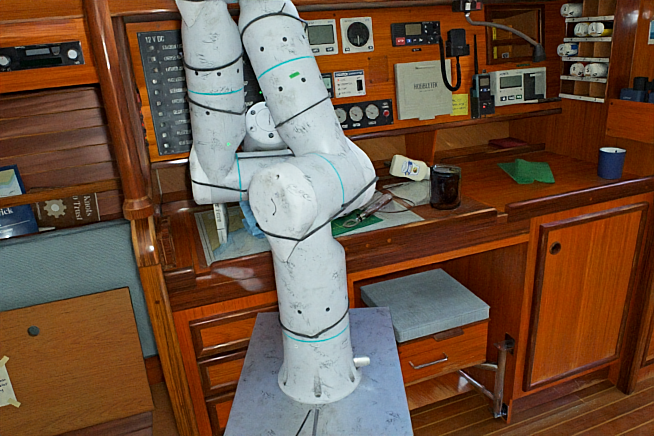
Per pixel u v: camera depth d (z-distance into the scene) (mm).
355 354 888
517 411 1724
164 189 1741
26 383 1311
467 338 1540
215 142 883
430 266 2026
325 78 1522
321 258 753
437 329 1479
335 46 1508
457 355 1550
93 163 1637
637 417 1659
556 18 1758
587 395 1783
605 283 1573
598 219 1453
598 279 1555
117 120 839
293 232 714
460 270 1813
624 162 1536
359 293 1931
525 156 1888
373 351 963
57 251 1342
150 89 1373
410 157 1985
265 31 748
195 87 837
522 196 1450
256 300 1178
